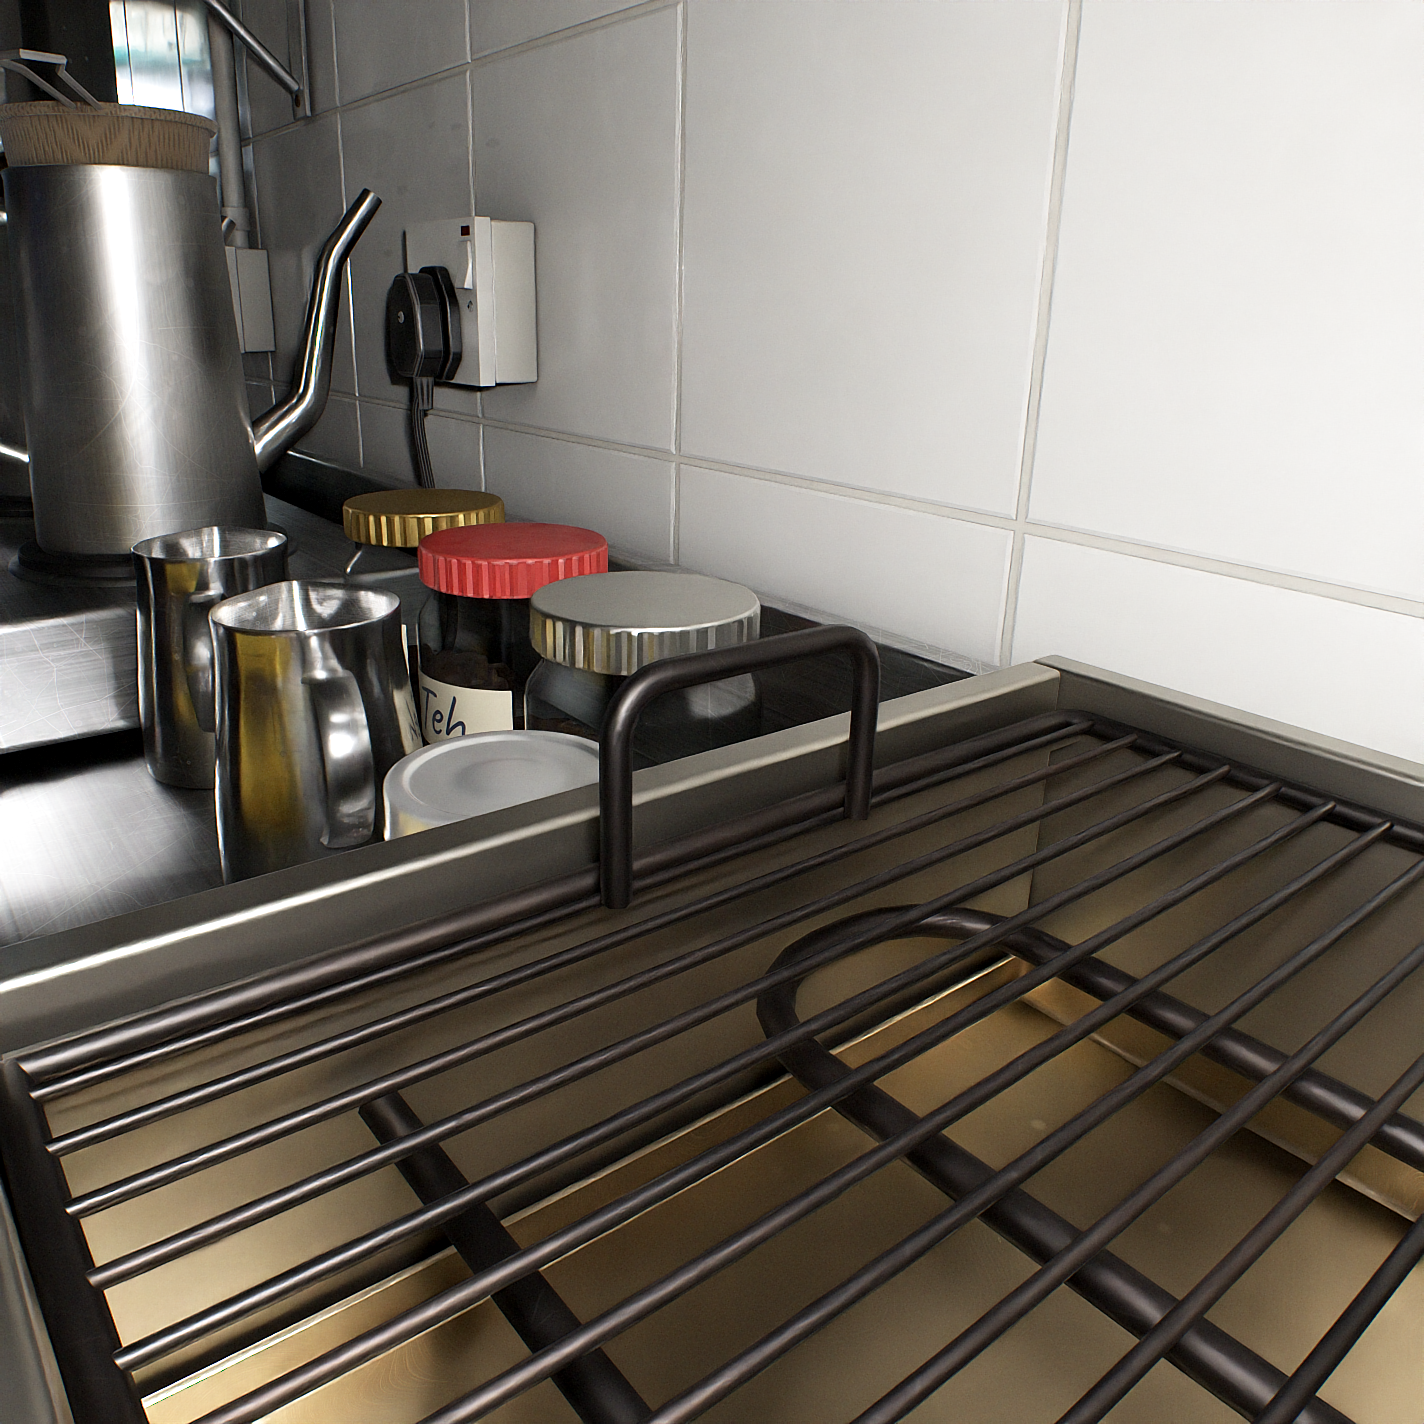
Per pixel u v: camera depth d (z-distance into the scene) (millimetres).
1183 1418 196
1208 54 302
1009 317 372
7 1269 105
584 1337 111
